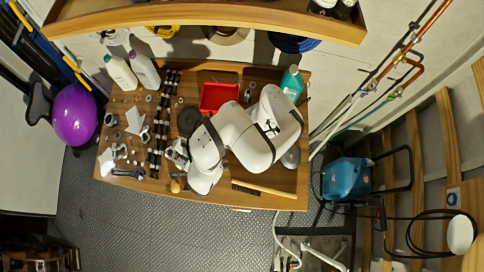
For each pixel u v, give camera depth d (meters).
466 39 0.442
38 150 1.265
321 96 1.103
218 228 1.579
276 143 0.487
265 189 0.804
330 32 0.427
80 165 1.647
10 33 1.005
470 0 0.309
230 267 1.498
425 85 0.783
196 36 0.774
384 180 1.397
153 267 1.459
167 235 1.542
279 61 0.878
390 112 1.111
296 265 1.504
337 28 0.411
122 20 0.428
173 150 0.845
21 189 1.023
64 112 1.201
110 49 0.839
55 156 1.512
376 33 0.616
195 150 0.455
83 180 1.611
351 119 1.320
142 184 0.818
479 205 0.425
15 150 0.971
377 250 1.322
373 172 1.573
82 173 1.628
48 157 1.406
